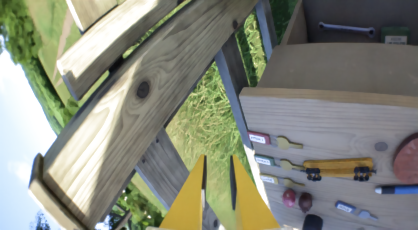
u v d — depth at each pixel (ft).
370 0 1.449
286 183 1.205
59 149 0.613
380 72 0.715
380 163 0.682
